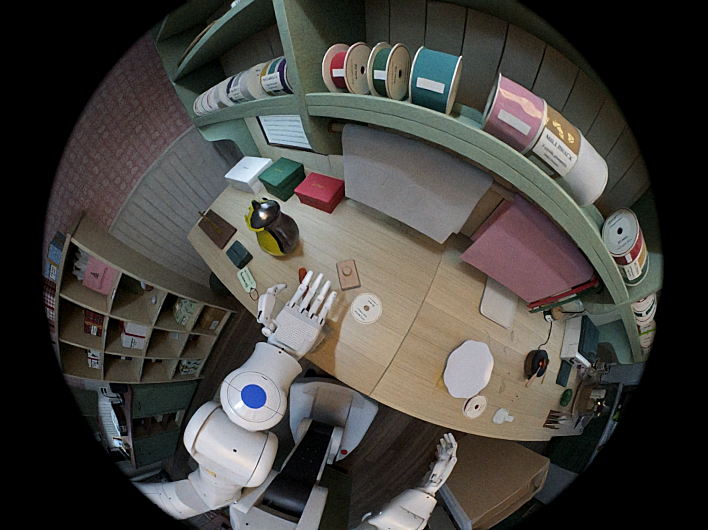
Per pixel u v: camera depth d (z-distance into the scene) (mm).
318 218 633
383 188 385
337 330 482
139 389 378
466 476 392
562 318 394
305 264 565
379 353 451
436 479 131
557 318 348
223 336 1324
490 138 133
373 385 416
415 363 431
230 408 109
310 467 298
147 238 614
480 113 175
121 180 291
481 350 409
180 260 937
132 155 291
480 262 385
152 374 584
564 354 306
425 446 868
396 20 105
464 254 403
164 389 631
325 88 223
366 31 151
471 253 383
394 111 176
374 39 169
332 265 559
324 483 565
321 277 344
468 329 452
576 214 98
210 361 1220
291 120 511
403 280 527
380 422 1015
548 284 256
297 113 245
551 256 209
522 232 235
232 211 691
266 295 252
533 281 291
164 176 570
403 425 986
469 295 493
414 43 149
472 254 383
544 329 400
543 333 395
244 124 612
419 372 420
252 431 116
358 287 521
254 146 753
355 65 156
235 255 549
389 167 317
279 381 163
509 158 134
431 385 400
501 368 384
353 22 116
